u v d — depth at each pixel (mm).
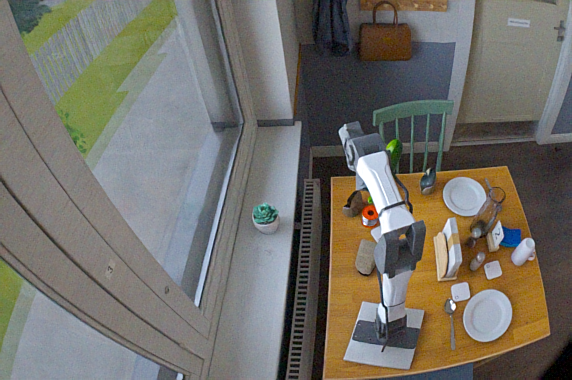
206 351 751
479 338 711
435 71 1906
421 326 823
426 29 1742
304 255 1246
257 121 1482
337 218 1201
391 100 2092
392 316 714
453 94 1972
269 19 1171
